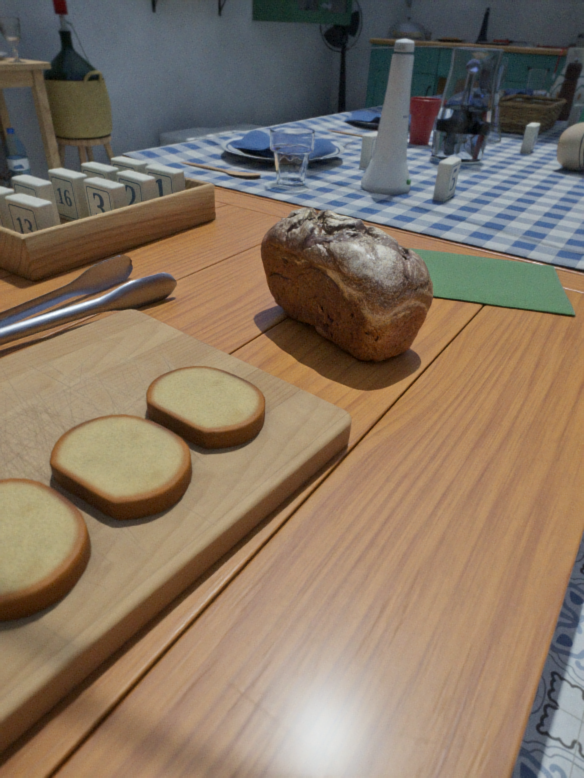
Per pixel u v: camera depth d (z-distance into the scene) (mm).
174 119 3588
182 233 720
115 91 3157
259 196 885
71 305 532
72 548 249
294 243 454
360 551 298
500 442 381
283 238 468
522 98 1658
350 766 211
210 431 323
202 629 256
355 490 336
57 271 592
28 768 207
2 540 251
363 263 411
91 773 206
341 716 226
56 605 240
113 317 468
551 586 284
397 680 240
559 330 528
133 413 357
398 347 459
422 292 431
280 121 4517
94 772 206
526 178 1056
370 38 4557
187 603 267
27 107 2776
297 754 214
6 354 455
